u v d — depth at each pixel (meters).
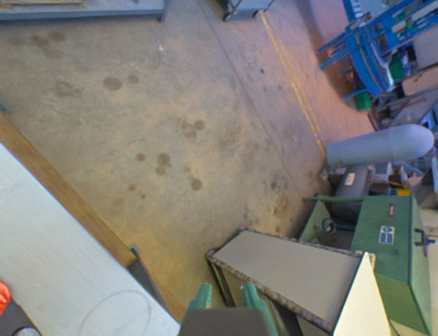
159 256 1.043
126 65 1.083
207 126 1.388
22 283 0.157
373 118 4.783
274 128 1.932
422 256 1.196
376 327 0.690
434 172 1.683
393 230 1.185
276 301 0.675
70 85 0.902
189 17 1.433
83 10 0.885
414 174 4.236
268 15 2.194
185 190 1.201
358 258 0.731
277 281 0.764
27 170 0.169
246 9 1.606
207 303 0.130
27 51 0.823
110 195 0.939
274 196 1.768
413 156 1.964
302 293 0.667
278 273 0.806
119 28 1.088
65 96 0.884
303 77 2.544
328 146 2.656
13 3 0.717
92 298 0.184
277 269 0.833
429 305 1.102
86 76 0.949
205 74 1.450
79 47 0.949
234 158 1.514
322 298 0.622
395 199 1.376
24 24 0.830
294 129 2.187
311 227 1.713
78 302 0.177
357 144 2.313
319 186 2.372
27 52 0.822
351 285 0.615
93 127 0.936
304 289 0.681
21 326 0.144
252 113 1.742
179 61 1.317
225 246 1.214
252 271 0.880
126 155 1.013
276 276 0.793
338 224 2.103
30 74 0.818
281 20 2.383
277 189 1.813
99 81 0.983
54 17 0.837
